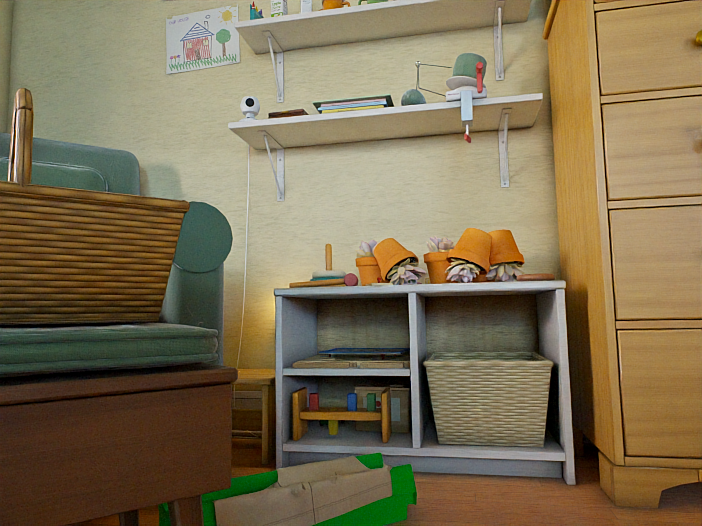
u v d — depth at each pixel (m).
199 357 0.623
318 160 1.759
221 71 1.864
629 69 1.115
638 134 1.099
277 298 1.346
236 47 1.859
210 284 1.100
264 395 1.390
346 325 1.640
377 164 1.717
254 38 1.735
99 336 0.559
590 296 1.196
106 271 0.615
